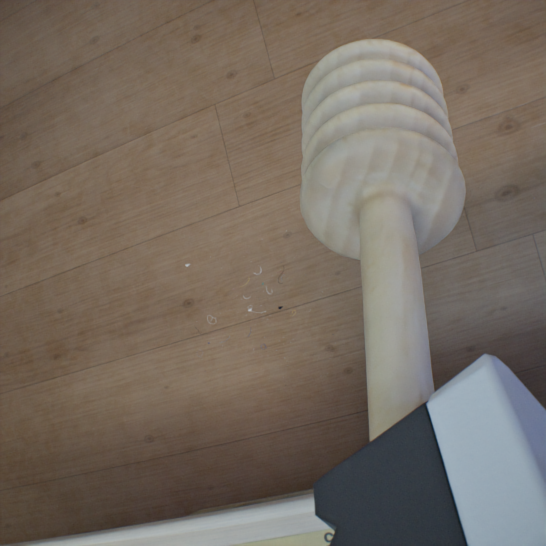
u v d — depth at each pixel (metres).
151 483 1.497
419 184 0.099
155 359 1.505
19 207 1.669
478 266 1.257
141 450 1.509
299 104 1.403
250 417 1.415
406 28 1.325
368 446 0.054
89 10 1.617
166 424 1.488
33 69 1.674
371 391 0.080
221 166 1.464
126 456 1.524
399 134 0.096
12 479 1.646
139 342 1.522
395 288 0.088
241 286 1.433
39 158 1.652
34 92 1.669
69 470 1.581
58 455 1.595
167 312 1.498
